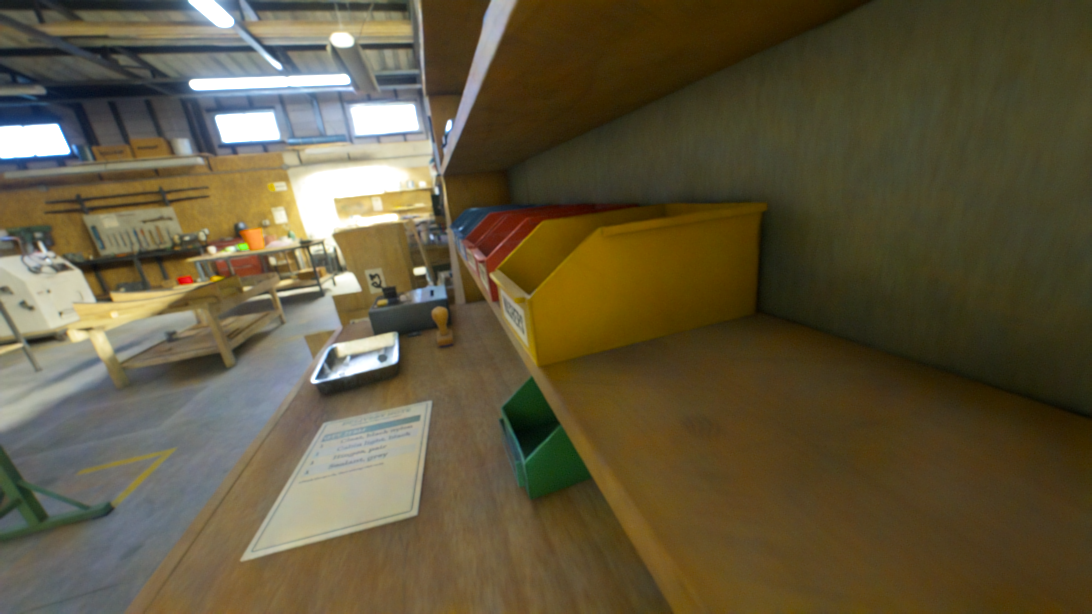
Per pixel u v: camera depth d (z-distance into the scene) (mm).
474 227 611
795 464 126
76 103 6167
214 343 3284
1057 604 80
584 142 496
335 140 7136
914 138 166
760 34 193
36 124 6152
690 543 103
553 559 288
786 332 224
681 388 178
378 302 827
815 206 215
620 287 219
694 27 173
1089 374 132
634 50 194
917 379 164
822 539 100
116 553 1420
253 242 5233
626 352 223
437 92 853
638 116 366
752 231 237
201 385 2878
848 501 110
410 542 317
